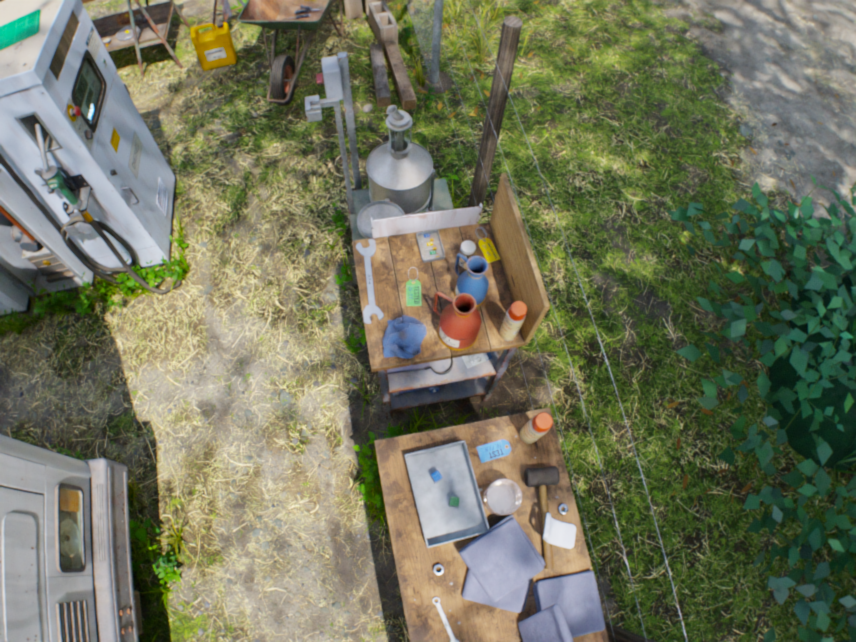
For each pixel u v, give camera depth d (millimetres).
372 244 1951
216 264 2860
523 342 1826
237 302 2767
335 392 2589
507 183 1738
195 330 2687
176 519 2276
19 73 1471
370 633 2130
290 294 2802
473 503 1587
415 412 2567
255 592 2172
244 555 2238
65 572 1424
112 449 2394
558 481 1578
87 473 1731
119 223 2390
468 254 1842
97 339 2633
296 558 2249
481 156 2552
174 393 2537
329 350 2680
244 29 3769
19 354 2566
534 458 1657
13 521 1246
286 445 2465
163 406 2505
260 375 2604
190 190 3073
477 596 1456
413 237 1983
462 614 1449
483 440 1675
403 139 2154
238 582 2184
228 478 2381
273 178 3130
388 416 2495
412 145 2331
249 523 2300
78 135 1837
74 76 1803
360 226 2229
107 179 2099
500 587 1446
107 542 1671
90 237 2423
